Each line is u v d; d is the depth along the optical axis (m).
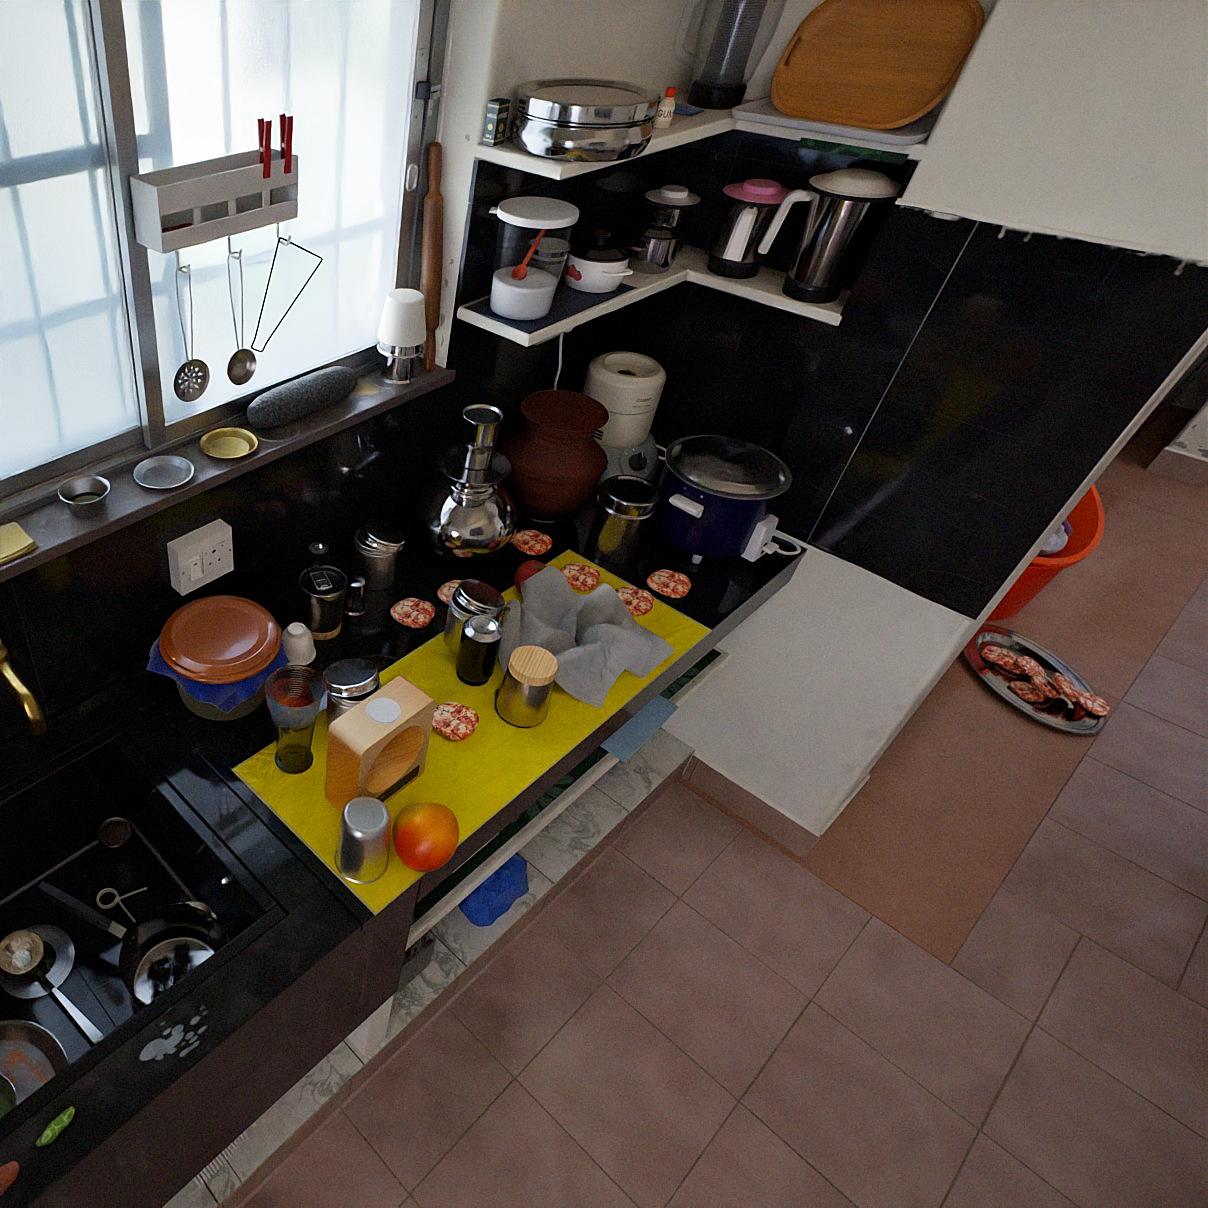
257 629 1.370
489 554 1.639
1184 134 1.151
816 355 1.700
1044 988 1.861
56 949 1.347
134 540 1.329
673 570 1.700
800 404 1.643
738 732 2.081
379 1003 1.413
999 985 1.864
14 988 1.301
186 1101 1.057
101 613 1.365
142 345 1.270
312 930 1.132
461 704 1.415
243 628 1.373
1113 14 1.154
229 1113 1.195
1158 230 1.201
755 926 1.958
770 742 2.022
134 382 1.329
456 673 1.485
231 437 1.444
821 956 1.906
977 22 1.318
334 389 1.488
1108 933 1.957
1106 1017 1.819
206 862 1.269
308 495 1.554
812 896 2.015
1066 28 1.188
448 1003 1.827
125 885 1.434
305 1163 1.603
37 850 1.402
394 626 1.577
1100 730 2.375
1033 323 1.333
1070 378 1.328
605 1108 1.674
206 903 1.370
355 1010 1.341
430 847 1.135
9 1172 0.920
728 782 2.161
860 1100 1.690
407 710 1.188
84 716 1.413
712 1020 1.801
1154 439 3.567
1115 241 1.233
